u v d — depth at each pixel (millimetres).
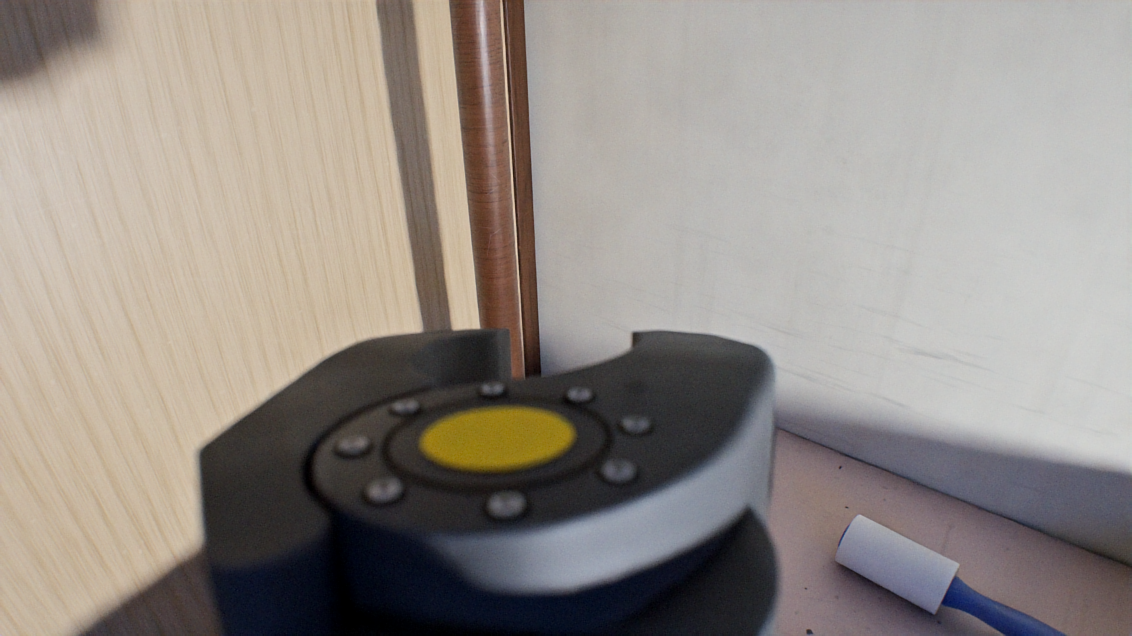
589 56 786
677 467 68
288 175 646
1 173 454
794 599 598
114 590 623
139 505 622
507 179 600
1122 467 569
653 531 64
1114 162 487
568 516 59
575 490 64
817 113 640
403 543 58
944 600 554
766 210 718
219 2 542
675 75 723
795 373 777
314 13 613
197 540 685
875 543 590
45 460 539
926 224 613
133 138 524
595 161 844
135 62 506
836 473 742
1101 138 487
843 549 605
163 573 663
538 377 99
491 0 521
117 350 565
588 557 60
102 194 518
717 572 71
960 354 639
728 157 722
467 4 517
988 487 671
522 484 65
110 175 518
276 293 676
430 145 774
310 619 57
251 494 65
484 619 59
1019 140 531
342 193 701
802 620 578
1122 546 592
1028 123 521
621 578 62
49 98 465
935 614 570
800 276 723
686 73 714
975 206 577
